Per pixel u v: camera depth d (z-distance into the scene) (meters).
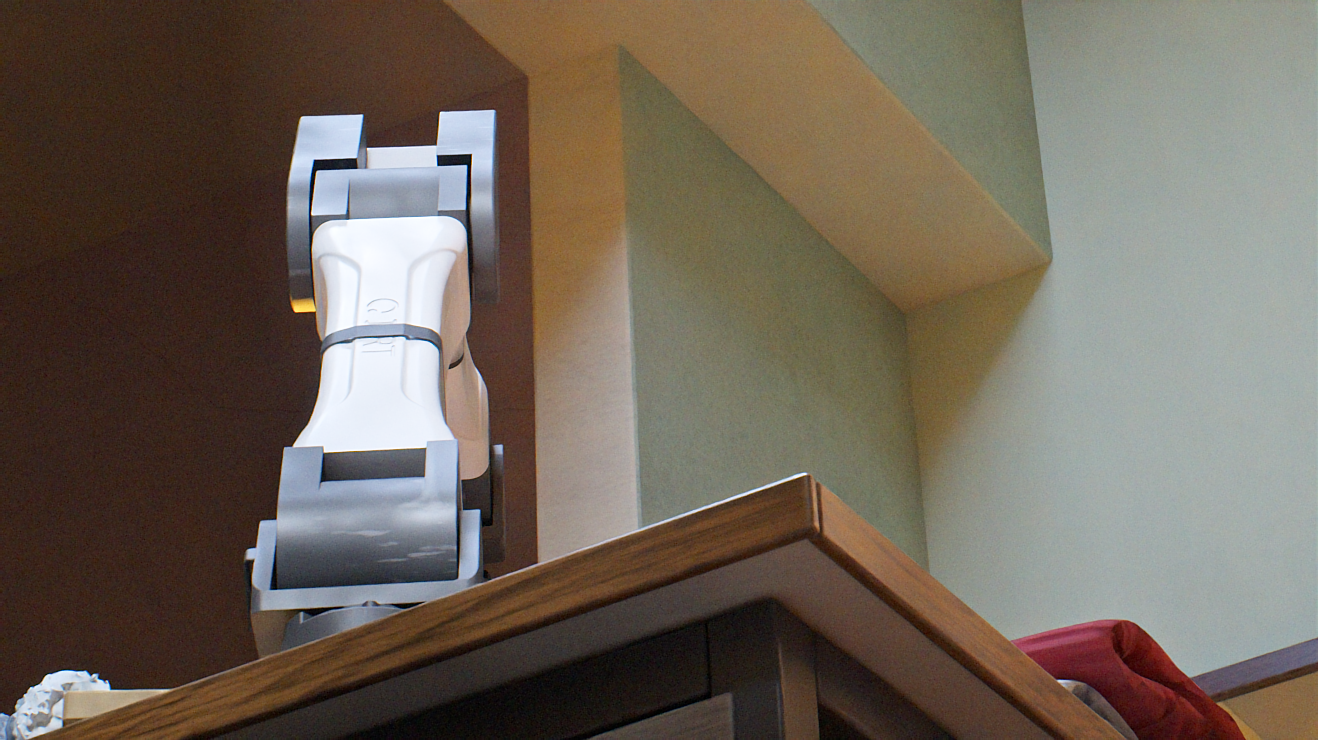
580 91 3.627
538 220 3.561
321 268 1.521
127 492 4.505
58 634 4.432
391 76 4.549
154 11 4.386
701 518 1.092
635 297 3.471
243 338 4.556
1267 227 3.964
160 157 4.631
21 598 4.490
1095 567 3.834
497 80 4.582
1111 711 1.385
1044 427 3.955
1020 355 4.019
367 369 1.429
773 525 1.079
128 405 4.583
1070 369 3.980
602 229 3.518
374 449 1.374
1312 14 4.089
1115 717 1.389
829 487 3.748
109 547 4.470
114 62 4.459
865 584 1.104
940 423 4.019
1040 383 3.988
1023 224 4.013
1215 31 4.136
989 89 4.064
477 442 1.749
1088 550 3.848
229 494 4.429
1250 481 3.805
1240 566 3.757
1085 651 1.368
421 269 1.510
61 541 4.511
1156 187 4.058
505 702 1.127
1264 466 3.807
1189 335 3.935
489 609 1.109
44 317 4.734
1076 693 1.370
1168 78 4.131
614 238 3.505
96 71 4.469
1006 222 3.991
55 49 4.424
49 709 1.504
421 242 1.527
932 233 3.992
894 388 4.011
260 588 1.300
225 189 4.705
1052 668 1.369
